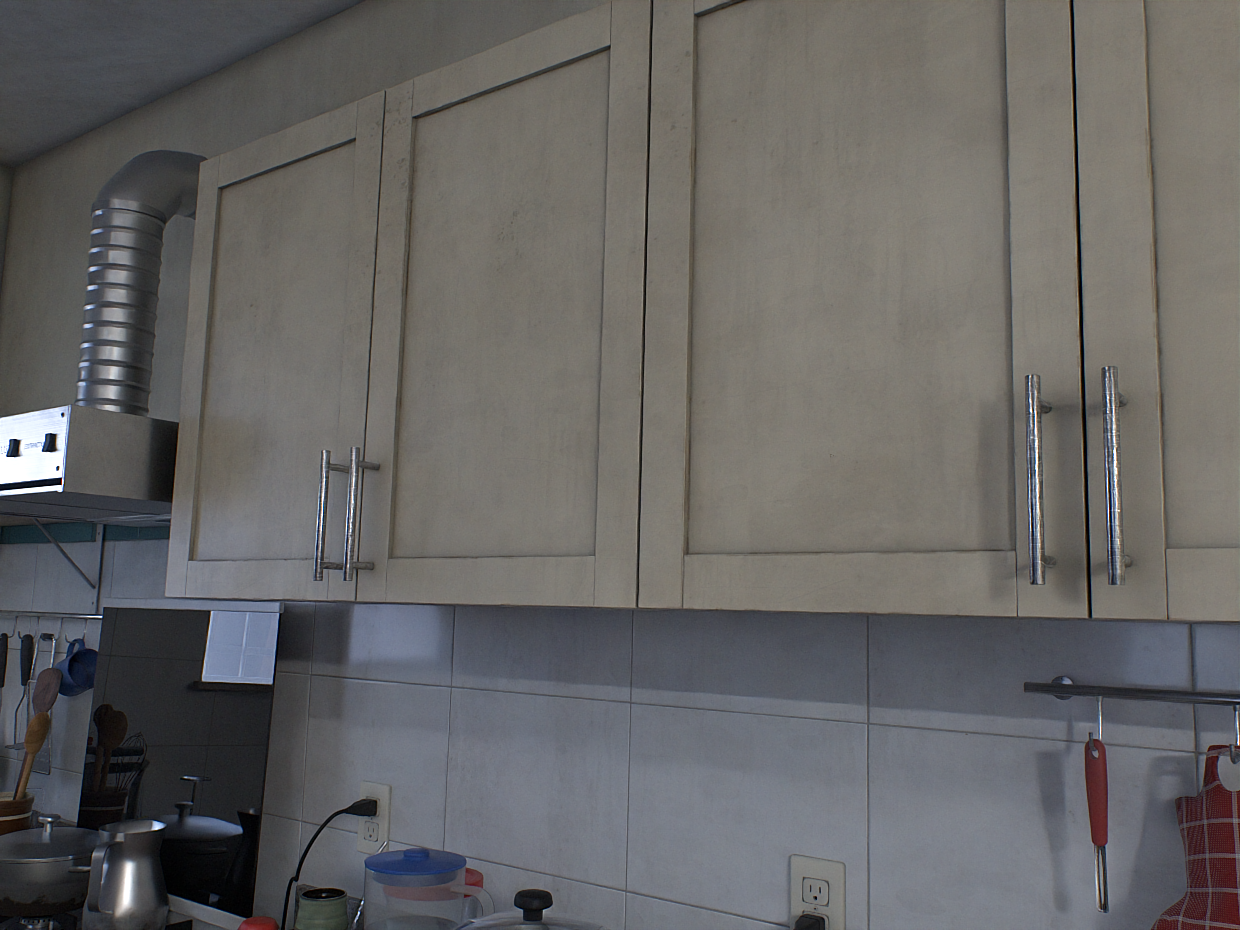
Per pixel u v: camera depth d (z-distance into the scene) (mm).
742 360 1094
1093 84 910
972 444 943
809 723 1342
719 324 1116
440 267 1382
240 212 1672
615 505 1158
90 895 1675
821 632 1347
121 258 1936
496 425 1289
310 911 1650
